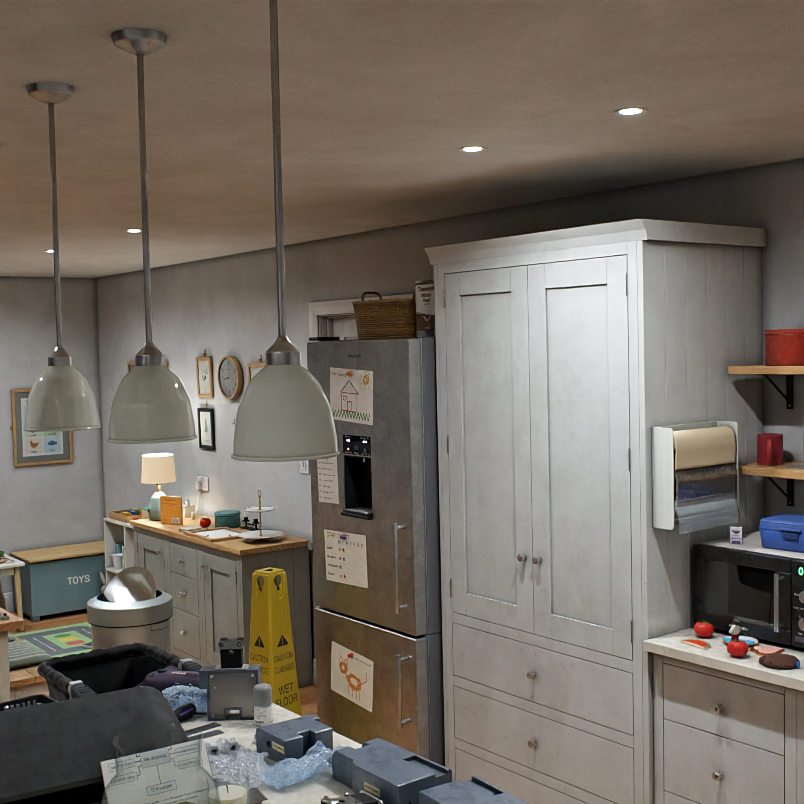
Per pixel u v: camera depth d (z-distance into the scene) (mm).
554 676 3698
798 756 2986
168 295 7269
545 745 3748
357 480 4497
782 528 3304
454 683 4124
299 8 1858
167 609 5353
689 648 3249
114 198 4067
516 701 3855
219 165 3409
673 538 3430
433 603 4182
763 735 3073
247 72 2278
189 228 5115
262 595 4535
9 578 7902
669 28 2028
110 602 5263
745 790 3129
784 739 3022
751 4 1890
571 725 3645
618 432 3423
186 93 2449
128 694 2230
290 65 2231
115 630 5230
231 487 6702
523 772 3843
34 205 4195
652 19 1969
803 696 2966
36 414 2327
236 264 6522
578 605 3605
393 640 4244
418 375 4114
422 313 4365
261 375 1619
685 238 3402
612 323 3421
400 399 4136
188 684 2840
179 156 3234
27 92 2396
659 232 3327
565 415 3612
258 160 3338
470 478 4007
